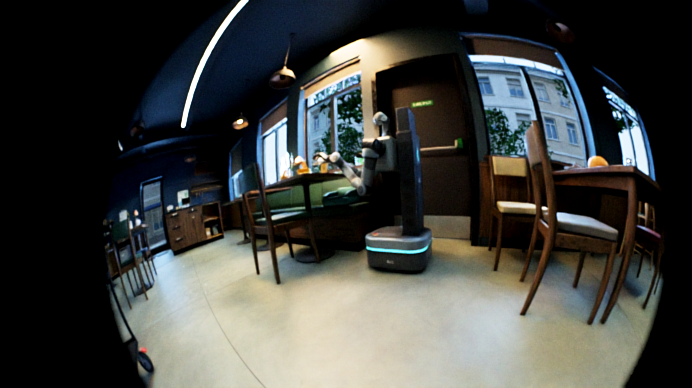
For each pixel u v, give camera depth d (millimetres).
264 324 698
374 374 483
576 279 639
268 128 2663
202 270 1296
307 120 2294
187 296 764
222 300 837
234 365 404
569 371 235
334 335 677
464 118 1485
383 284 1101
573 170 641
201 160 3199
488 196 1464
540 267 550
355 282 1146
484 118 1368
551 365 312
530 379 310
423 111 1665
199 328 517
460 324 680
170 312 502
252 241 1218
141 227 490
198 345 406
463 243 1751
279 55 1405
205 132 2294
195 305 696
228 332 576
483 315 704
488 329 611
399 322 749
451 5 635
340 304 908
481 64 1128
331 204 1674
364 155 1033
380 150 1072
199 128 2075
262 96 2421
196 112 1535
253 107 2656
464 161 1652
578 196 984
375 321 766
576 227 426
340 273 1289
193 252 2060
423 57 1251
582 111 656
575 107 726
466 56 1062
